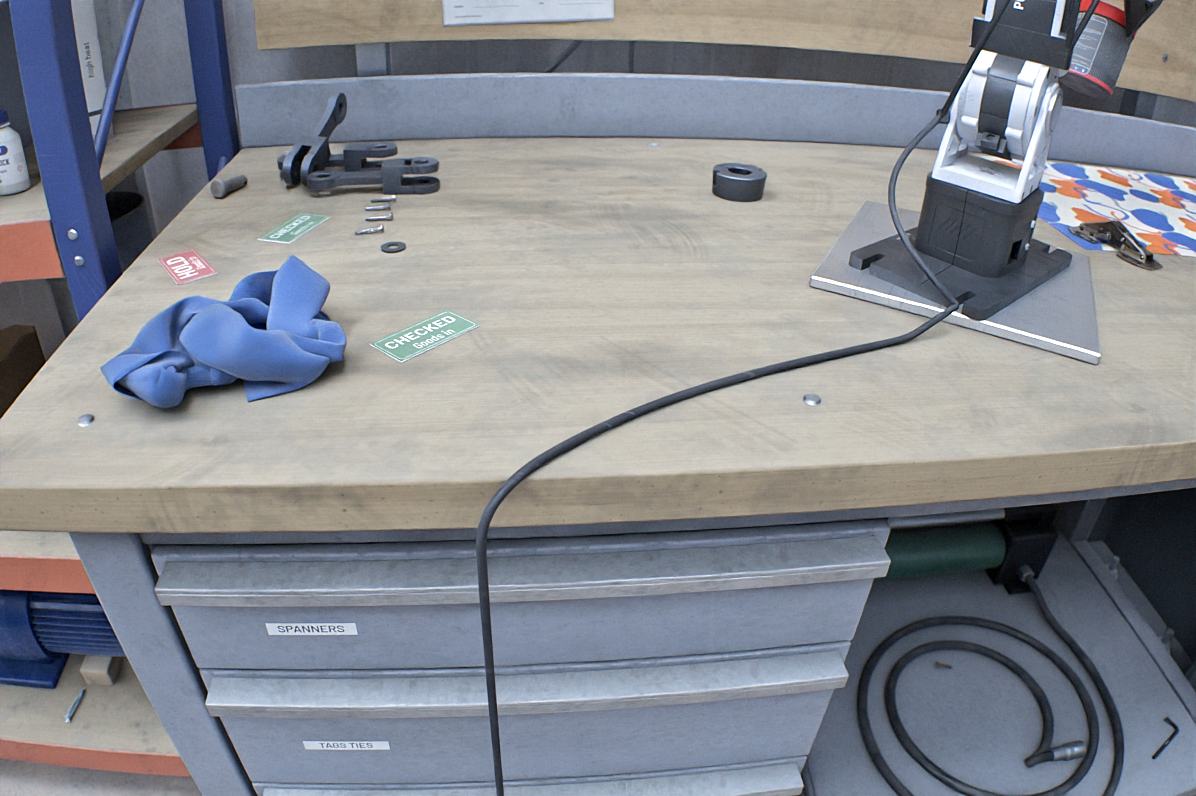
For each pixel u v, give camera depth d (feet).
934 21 3.174
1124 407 1.627
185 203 4.172
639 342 1.807
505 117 3.215
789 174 2.951
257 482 1.357
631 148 3.168
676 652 1.889
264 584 1.567
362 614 1.730
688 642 1.873
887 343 1.807
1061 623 4.096
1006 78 1.851
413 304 1.945
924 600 4.287
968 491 1.515
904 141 3.398
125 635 1.722
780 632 1.888
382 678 1.852
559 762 2.112
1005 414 1.592
